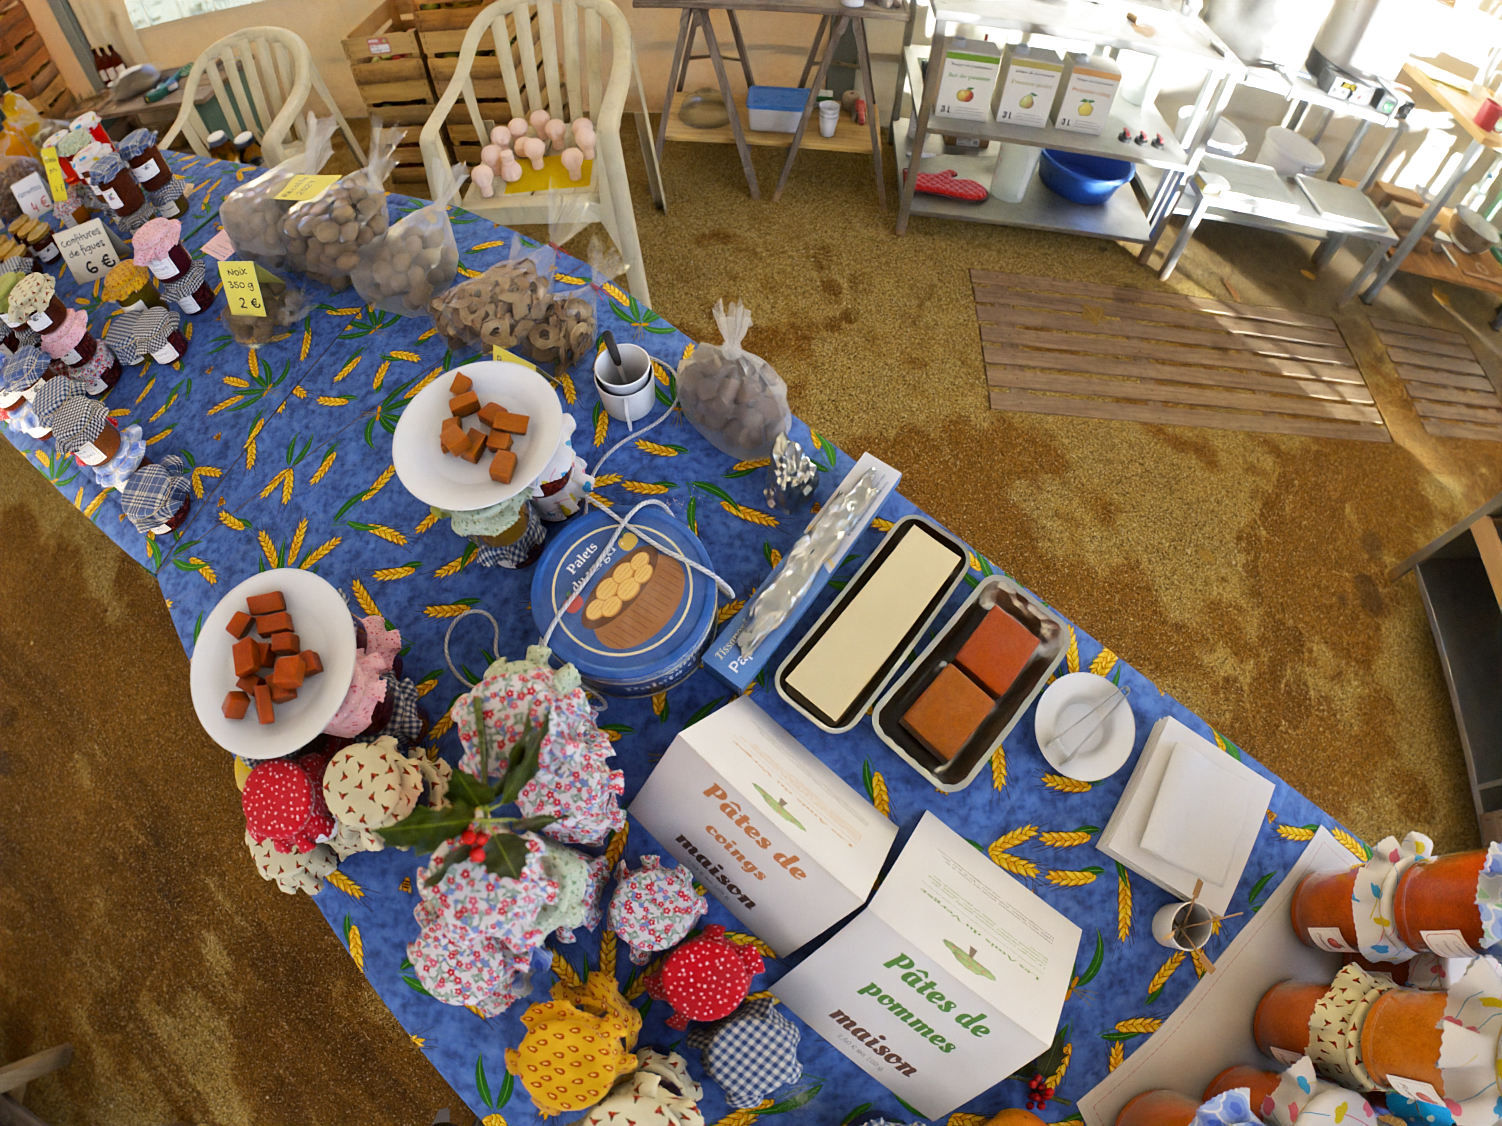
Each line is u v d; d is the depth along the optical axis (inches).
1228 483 64.87
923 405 72.32
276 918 40.02
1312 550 59.02
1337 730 46.98
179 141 100.74
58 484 32.03
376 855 21.85
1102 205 87.54
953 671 25.94
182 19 97.92
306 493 32.31
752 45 99.02
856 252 87.61
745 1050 15.73
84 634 53.70
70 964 33.30
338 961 38.59
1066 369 75.27
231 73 72.19
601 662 24.13
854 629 26.84
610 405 33.87
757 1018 16.49
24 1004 29.73
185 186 47.75
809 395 73.35
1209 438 68.63
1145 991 17.78
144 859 40.99
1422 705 46.63
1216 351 77.17
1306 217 71.49
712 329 79.41
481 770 15.34
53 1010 30.23
